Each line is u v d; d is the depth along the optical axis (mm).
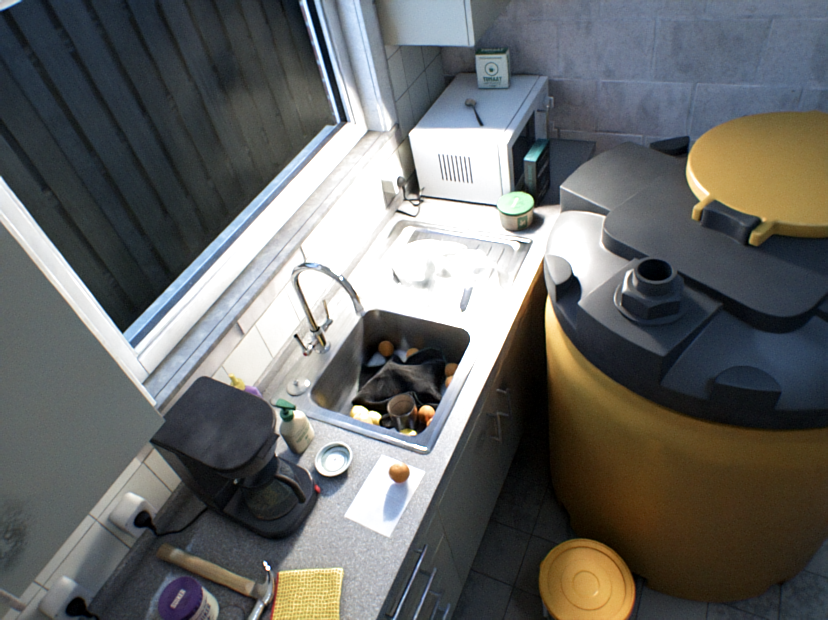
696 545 1710
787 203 1399
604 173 1725
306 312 1697
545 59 2193
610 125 2264
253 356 1686
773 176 1475
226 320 1545
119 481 1351
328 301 1950
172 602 1245
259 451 1208
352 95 1986
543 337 2359
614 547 1980
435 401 1783
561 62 2181
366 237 2099
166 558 1404
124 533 1393
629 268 1444
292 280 1608
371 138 2069
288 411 1496
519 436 2318
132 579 1408
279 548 1397
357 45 1890
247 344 1653
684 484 1517
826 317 1263
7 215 1091
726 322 1314
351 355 1874
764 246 1382
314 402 1729
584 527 2087
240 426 1251
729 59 1934
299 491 1346
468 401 1591
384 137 2059
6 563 809
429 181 2198
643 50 2027
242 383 1508
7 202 1086
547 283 1594
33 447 811
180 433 1262
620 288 1393
